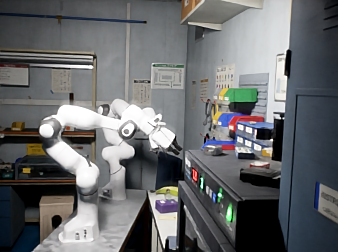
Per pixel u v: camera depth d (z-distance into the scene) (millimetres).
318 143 582
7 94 3876
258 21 2036
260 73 1987
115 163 2589
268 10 1903
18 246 3472
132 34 3998
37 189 4015
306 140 619
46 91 3929
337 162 531
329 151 552
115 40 3979
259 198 743
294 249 652
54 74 3922
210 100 3039
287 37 1685
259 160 1145
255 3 1974
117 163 2594
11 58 3561
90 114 1860
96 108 4020
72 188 4068
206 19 2588
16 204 3487
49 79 3921
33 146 3963
